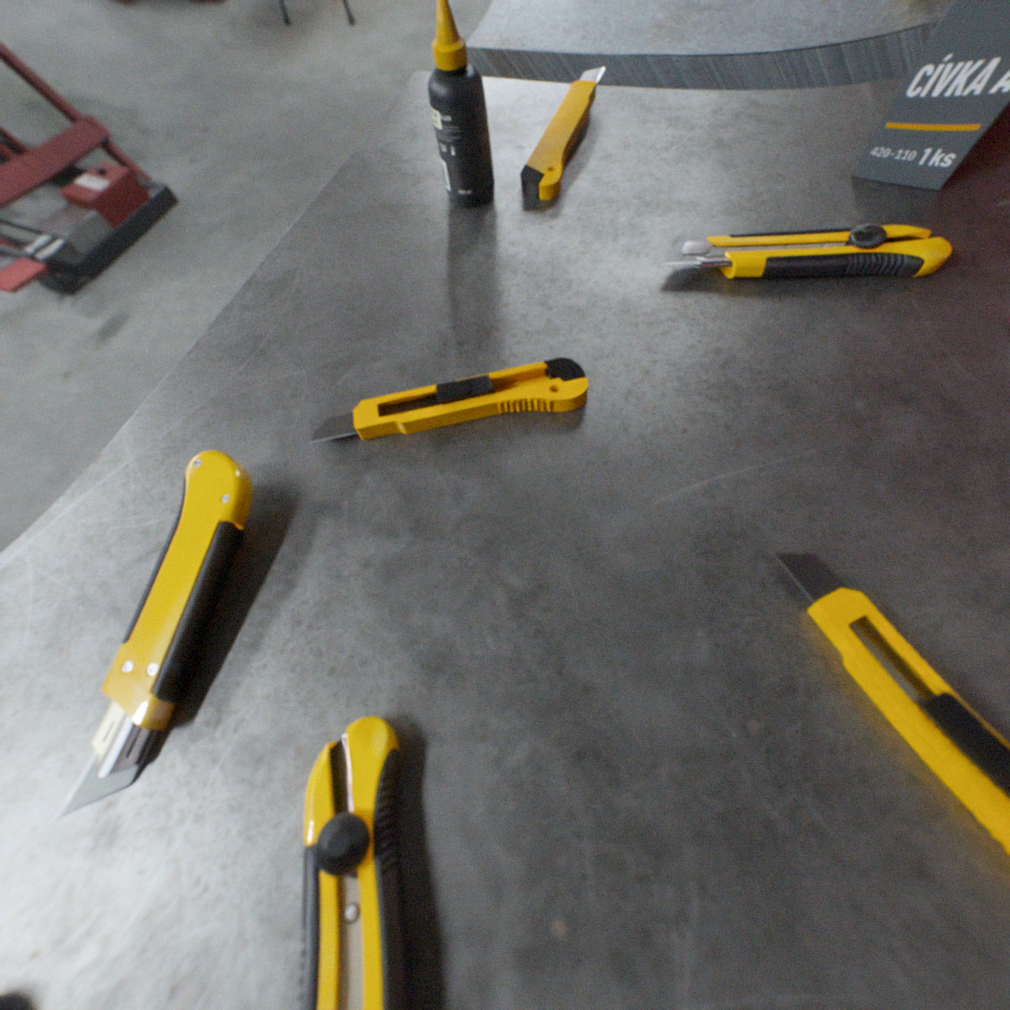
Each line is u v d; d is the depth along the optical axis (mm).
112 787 266
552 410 361
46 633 311
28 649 307
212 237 2050
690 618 286
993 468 316
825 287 400
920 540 297
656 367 375
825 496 315
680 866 233
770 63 572
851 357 365
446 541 320
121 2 2888
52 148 1981
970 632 272
